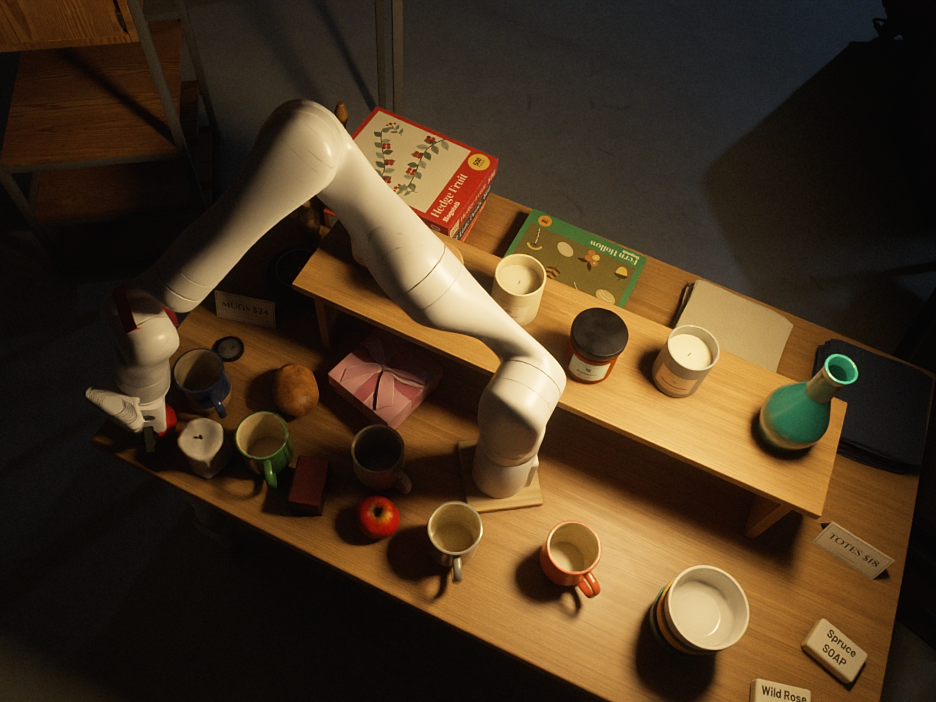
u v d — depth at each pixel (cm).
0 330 219.4
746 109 286.0
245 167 82.6
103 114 199.7
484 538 124.4
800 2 321.6
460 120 272.7
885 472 134.8
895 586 124.7
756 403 118.3
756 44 305.4
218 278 91.7
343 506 125.4
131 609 184.5
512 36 297.0
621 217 255.6
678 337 115.5
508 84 283.5
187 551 192.4
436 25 297.3
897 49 311.0
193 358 128.6
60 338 219.5
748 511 129.6
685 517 128.3
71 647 179.2
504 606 119.3
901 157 279.0
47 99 201.1
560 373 102.7
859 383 136.3
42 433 205.0
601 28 303.2
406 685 180.6
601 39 299.9
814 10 319.6
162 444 128.5
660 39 302.4
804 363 144.9
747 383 119.9
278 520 123.5
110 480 200.0
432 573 121.0
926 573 185.5
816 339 147.8
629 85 287.8
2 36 160.3
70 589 185.7
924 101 266.0
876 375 137.3
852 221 262.1
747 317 141.6
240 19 291.8
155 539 193.3
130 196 214.4
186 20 218.3
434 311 93.1
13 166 191.7
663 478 131.5
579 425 135.4
